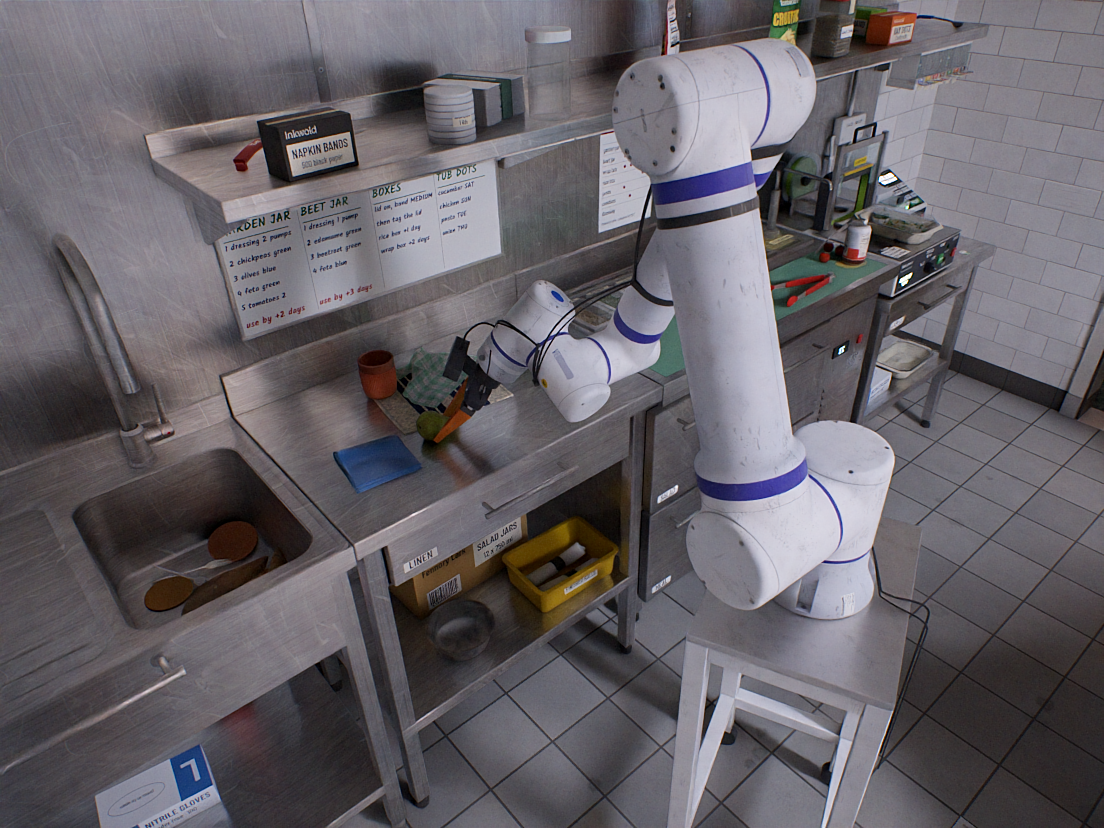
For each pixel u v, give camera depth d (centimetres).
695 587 248.9
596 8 189.3
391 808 179.5
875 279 224.9
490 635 184.4
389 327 186.1
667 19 185.6
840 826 135.5
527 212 201.6
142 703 120.9
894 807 188.5
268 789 173.7
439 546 154.4
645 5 198.8
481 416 167.9
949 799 189.9
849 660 122.2
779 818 186.7
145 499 154.7
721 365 102.7
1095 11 267.5
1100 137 280.2
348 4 150.9
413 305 190.2
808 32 244.1
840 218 265.0
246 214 121.5
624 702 214.1
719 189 95.3
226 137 145.2
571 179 206.8
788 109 100.0
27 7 119.9
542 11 179.8
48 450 148.7
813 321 219.5
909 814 187.0
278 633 133.2
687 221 97.1
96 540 150.2
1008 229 315.7
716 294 99.5
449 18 165.6
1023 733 204.3
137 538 156.6
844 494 116.2
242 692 133.4
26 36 121.3
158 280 149.0
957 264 263.0
